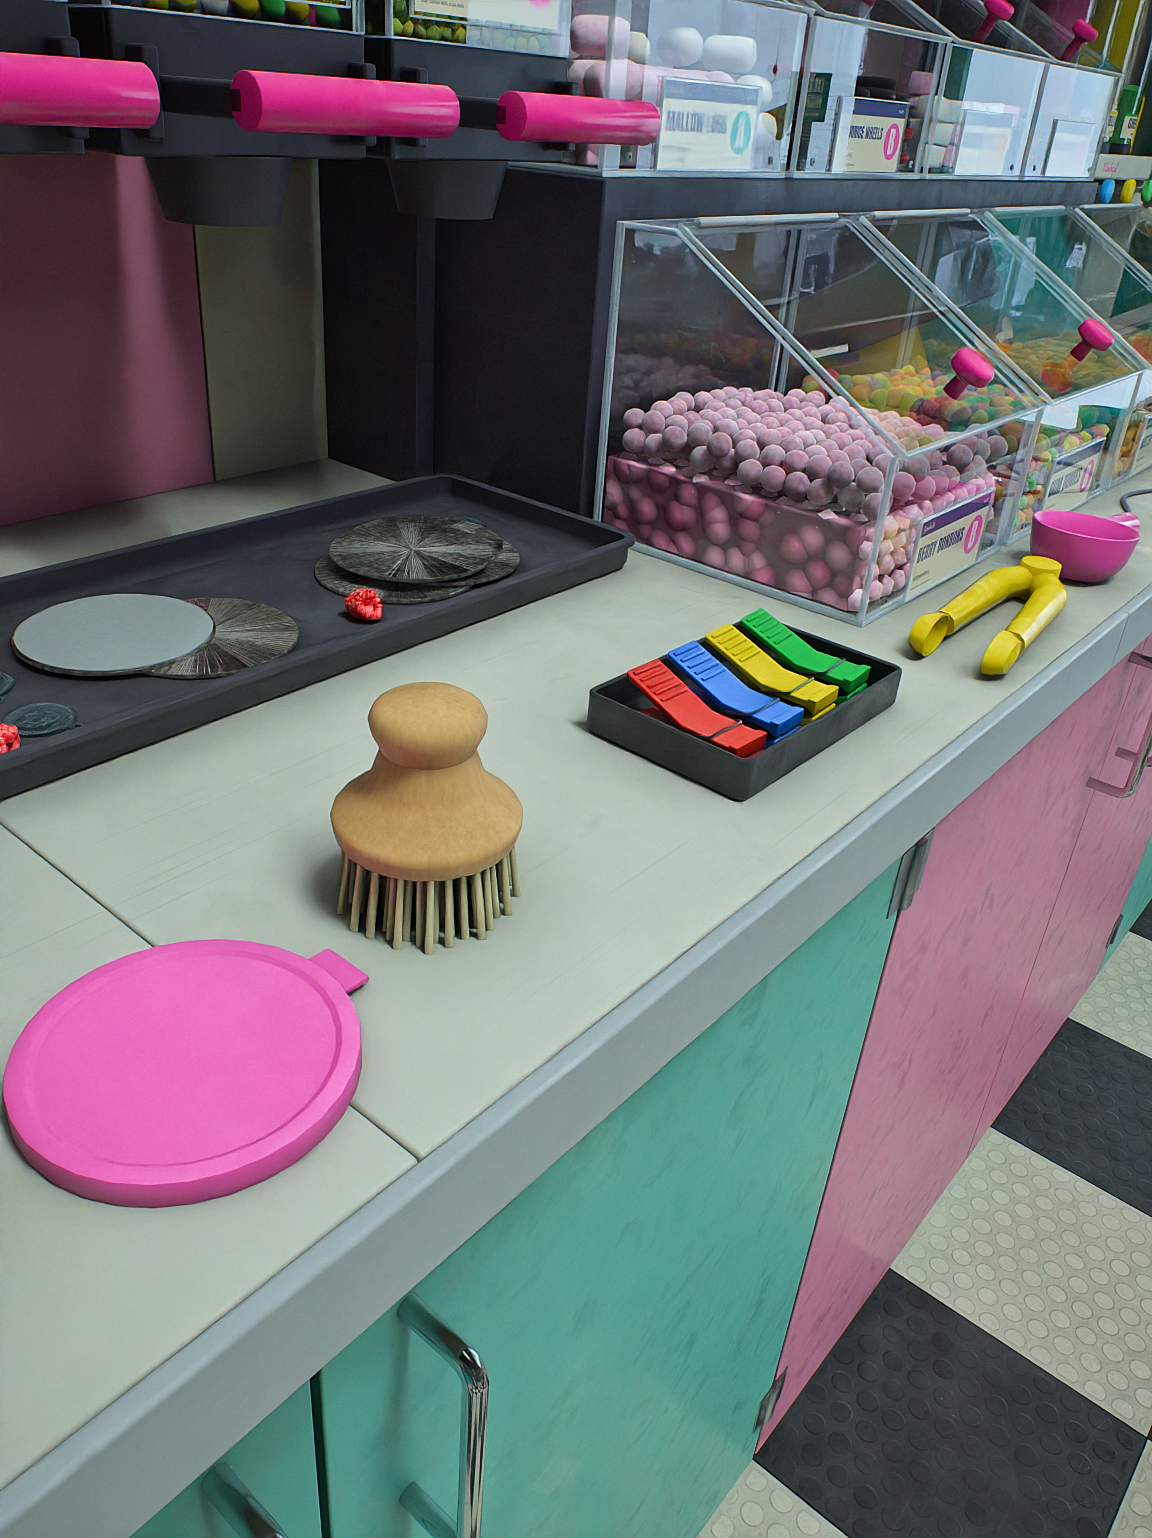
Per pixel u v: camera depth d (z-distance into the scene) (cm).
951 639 69.9
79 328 74.9
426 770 39.8
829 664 61.0
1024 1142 154.1
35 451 75.7
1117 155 153.8
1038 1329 130.0
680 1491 87.9
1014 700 62.9
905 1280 134.5
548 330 77.5
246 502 83.5
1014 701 62.8
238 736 54.0
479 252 79.1
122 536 75.8
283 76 46.0
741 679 61.2
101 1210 31.2
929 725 59.7
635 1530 81.7
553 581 70.9
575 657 64.1
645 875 46.4
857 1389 122.5
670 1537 91.2
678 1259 65.7
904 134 96.5
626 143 62.6
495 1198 36.2
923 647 66.0
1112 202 169.3
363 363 87.8
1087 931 144.1
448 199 65.0
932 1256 137.6
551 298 76.4
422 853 39.6
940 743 58.0
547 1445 60.4
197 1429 28.4
